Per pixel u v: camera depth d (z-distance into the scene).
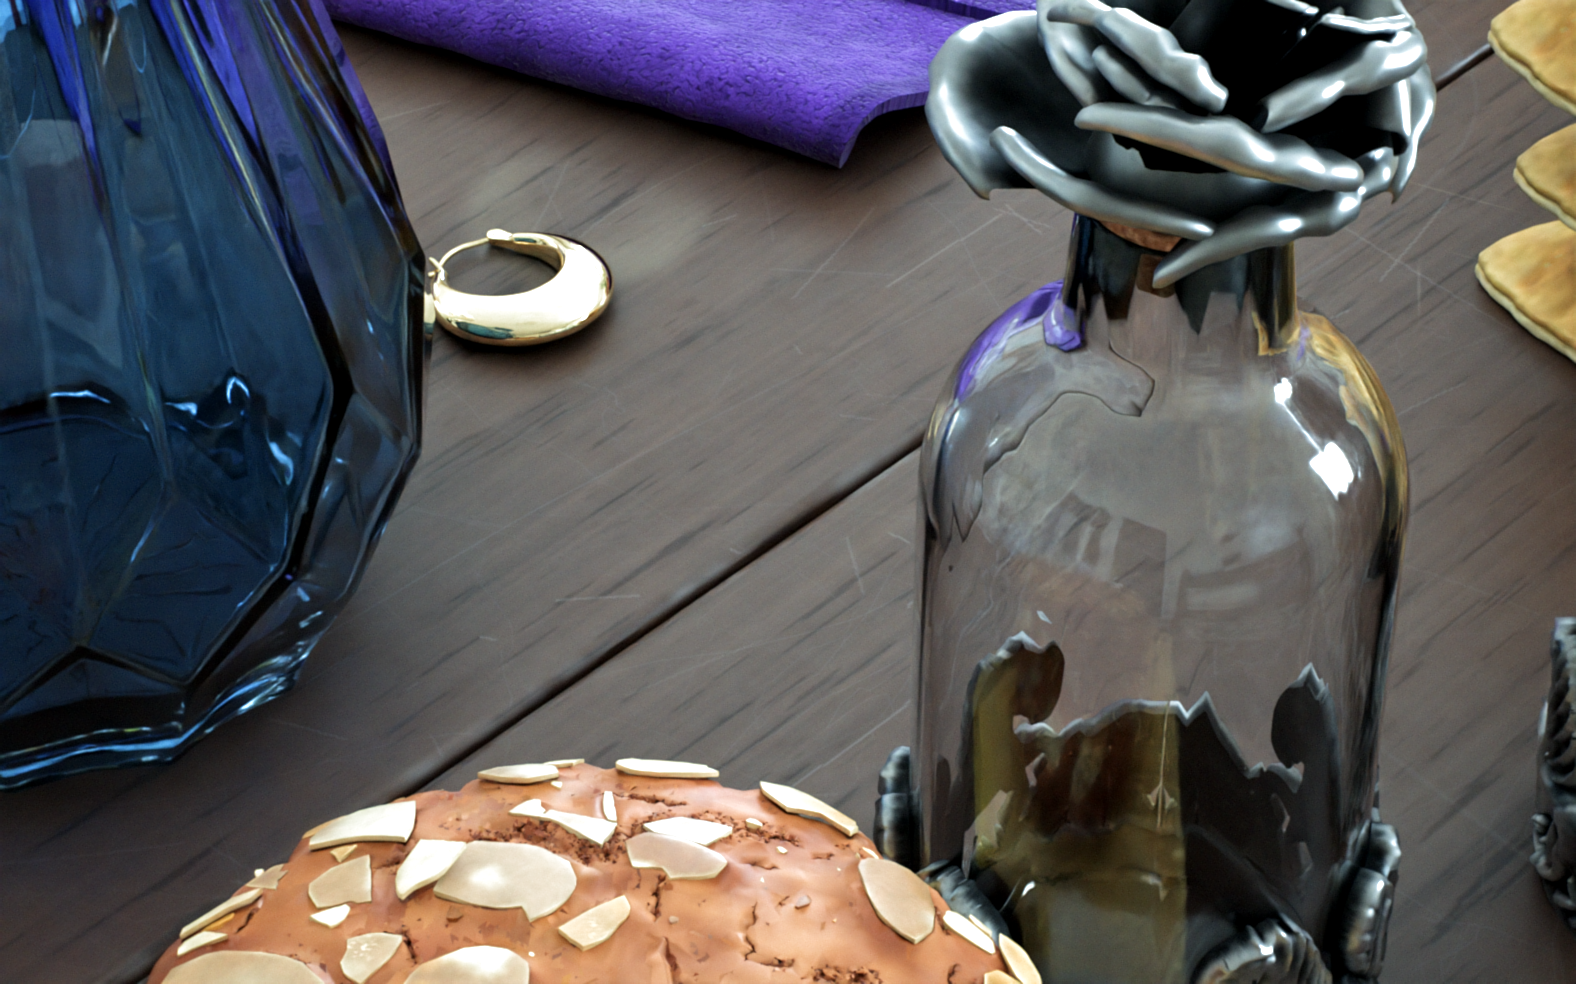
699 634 0.542
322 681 0.535
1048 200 0.611
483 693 0.534
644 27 0.623
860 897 0.408
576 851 0.410
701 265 0.599
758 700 0.533
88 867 0.511
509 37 0.626
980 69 0.424
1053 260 0.600
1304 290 0.596
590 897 0.404
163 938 0.503
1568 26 0.566
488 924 0.401
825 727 0.530
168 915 0.505
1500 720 0.531
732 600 0.547
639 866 0.406
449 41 0.630
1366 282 0.597
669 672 0.537
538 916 0.401
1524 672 0.538
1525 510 0.561
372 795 0.521
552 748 0.527
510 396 0.577
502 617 0.544
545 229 0.605
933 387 0.579
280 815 0.518
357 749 0.526
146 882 0.509
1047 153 0.421
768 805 0.421
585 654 0.540
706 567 0.552
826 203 0.610
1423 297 0.595
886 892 0.408
